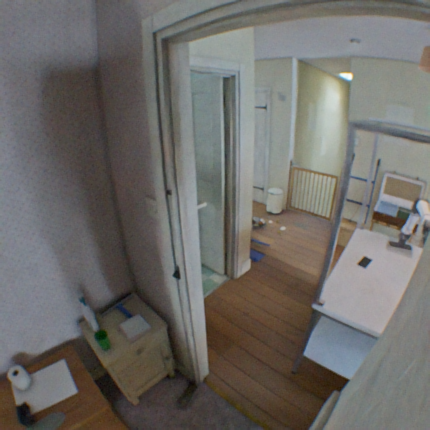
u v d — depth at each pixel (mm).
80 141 1041
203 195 2326
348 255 1541
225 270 2646
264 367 1576
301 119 3637
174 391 1425
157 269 1188
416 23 930
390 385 211
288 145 3524
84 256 1220
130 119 908
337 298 1196
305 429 1113
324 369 1493
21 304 990
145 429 1161
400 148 2402
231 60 1588
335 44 2024
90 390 951
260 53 2864
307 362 1570
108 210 1263
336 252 2829
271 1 387
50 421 746
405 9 241
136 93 823
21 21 628
